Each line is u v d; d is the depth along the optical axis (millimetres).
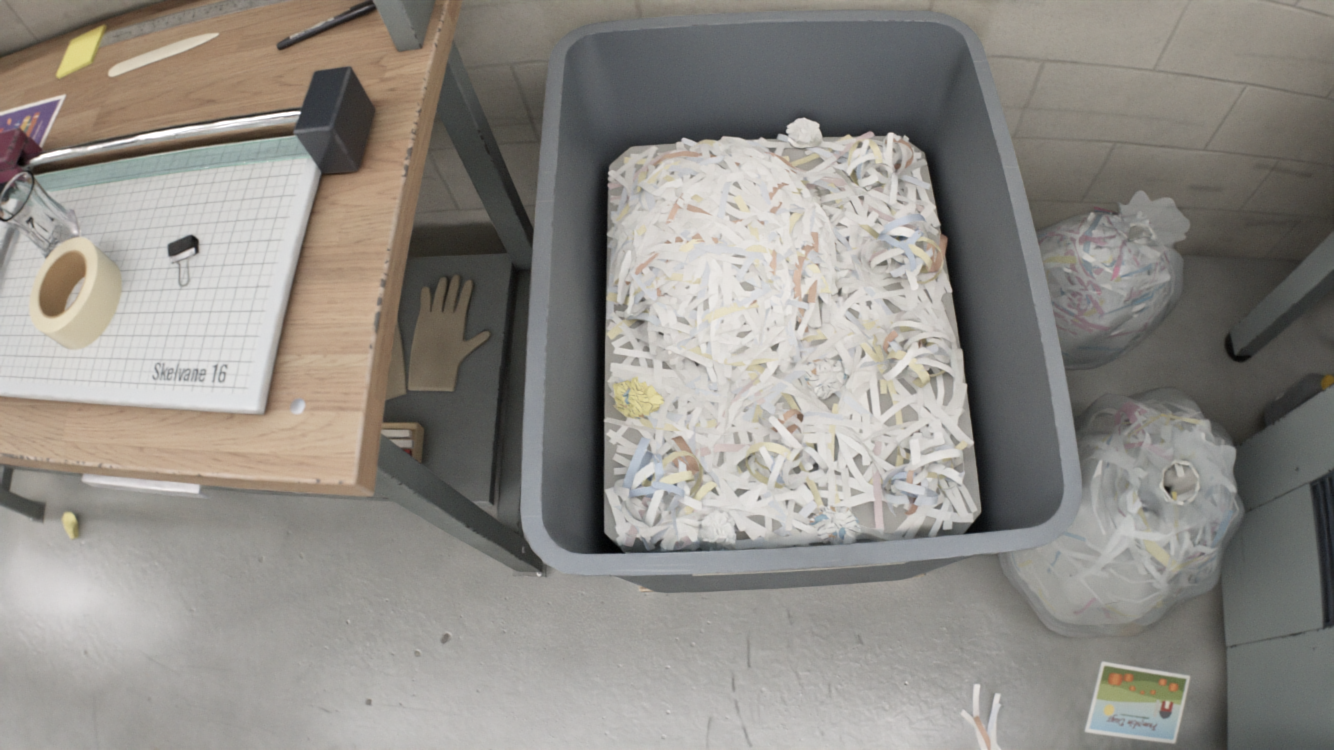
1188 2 983
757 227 1077
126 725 1424
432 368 1474
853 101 1210
